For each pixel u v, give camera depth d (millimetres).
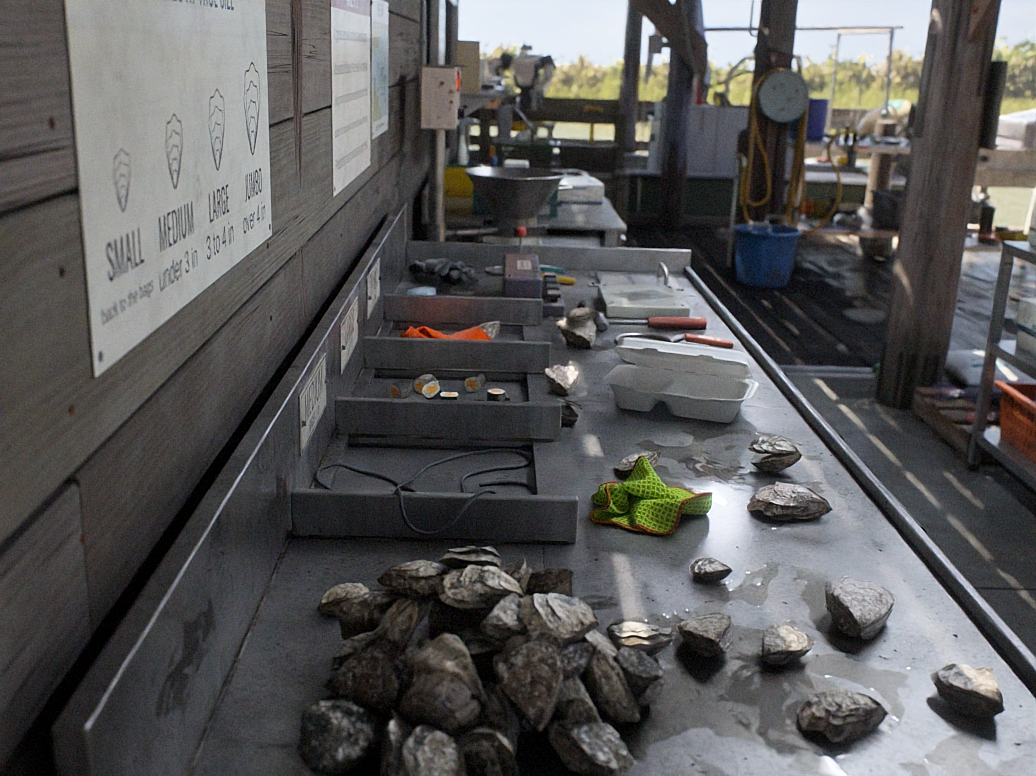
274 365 1406
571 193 4261
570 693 867
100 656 699
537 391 1825
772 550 1264
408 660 916
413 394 1837
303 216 1588
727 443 1611
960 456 4233
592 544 1262
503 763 816
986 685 949
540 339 2157
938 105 4468
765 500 1356
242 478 1004
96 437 772
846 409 4800
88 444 757
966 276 7993
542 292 2437
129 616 748
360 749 836
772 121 7496
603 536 1284
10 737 645
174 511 972
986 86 4473
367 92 2311
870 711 916
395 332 2233
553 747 890
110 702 663
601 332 2230
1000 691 941
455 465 1530
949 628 1103
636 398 1725
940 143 4501
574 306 2451
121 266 808
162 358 923
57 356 698
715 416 1695
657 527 1296
